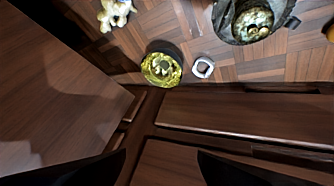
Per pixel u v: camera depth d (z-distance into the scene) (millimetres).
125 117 496
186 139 389
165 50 390
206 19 346
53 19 503
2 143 236
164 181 312
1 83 259
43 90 297
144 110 521
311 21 287
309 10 276
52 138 280
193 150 342
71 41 562
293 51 339
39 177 52
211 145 357
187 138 390
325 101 330
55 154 275
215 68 446
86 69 373
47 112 289
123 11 366
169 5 348
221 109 401
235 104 398
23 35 307
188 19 359
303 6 274
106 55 560
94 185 75
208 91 493
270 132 318
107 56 563
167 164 336
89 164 70
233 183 76
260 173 65
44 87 300
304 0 267
